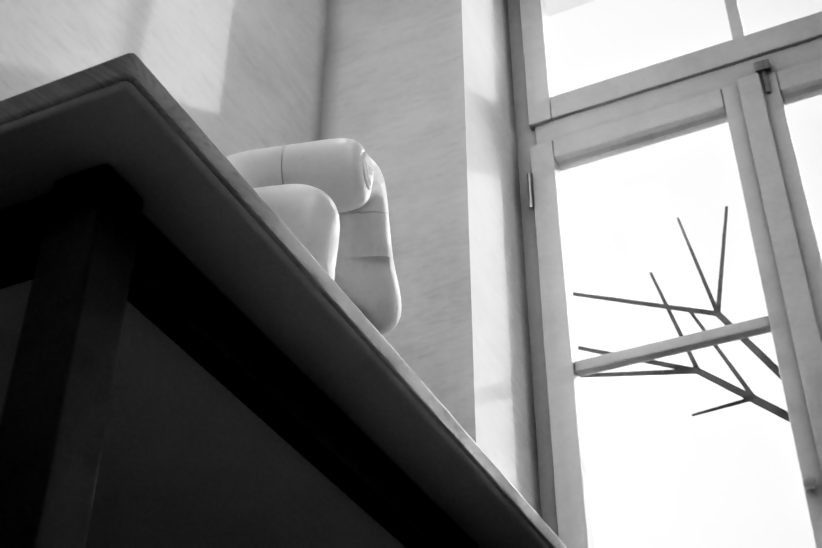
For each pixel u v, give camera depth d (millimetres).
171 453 895
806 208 2449
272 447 888
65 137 626
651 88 2815
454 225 2422
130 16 2106
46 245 623
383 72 2773
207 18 2376
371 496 862
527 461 2366
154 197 664
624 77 2863
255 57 2535
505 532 1003
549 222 2715
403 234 2468
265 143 2474
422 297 2354
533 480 2370
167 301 674
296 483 933
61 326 582
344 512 974
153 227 679
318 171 1284
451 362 2238
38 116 615
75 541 539
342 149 1290
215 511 972
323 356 791
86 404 571
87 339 585
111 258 620
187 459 903
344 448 832
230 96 2382
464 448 898
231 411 847
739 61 2747
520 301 2609
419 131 2615
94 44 1978
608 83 2874
